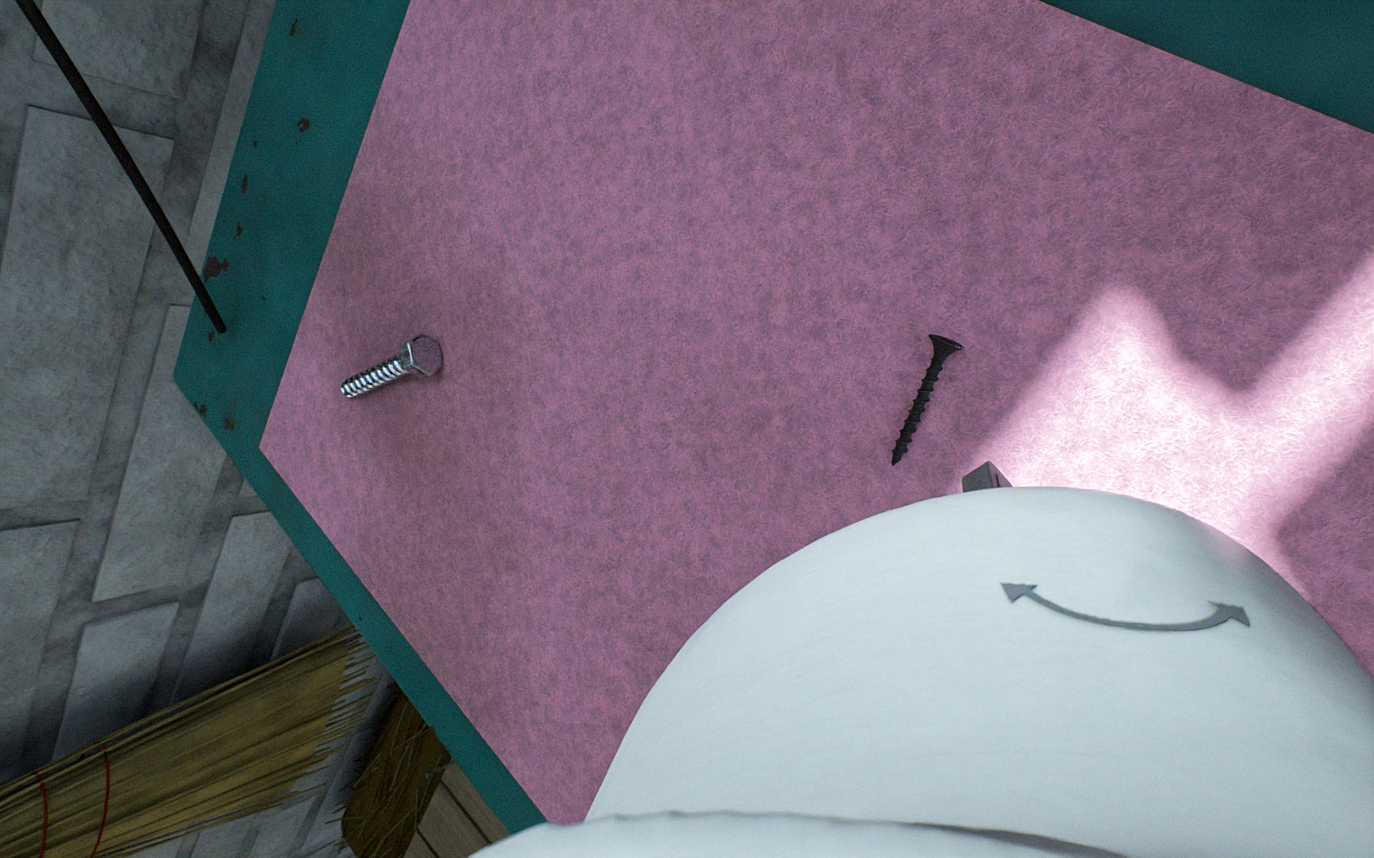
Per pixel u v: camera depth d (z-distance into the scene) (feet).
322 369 1.026
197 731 2.284
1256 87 0.480
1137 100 0.505
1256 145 0.473
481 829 2.934
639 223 0.731
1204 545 0.194
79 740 2.312
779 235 0.652
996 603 0.176
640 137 0.725
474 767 0.920
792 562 0.250
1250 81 0.482
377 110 0.935
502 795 0.896
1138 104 0.505
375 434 0.971
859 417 0.622
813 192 0.633
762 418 0.671
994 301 0.561
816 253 0.635
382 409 0.960
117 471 1.875
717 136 0.679
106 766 2.089
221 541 2.250
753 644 0.213
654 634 0.747
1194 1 0.495
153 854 2.941
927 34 0.576
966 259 0.570
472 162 0.849
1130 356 0.516
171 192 1.583
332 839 4.031
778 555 0.669
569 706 0.814
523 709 0.852
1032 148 0.541
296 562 2.543
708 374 0.698
